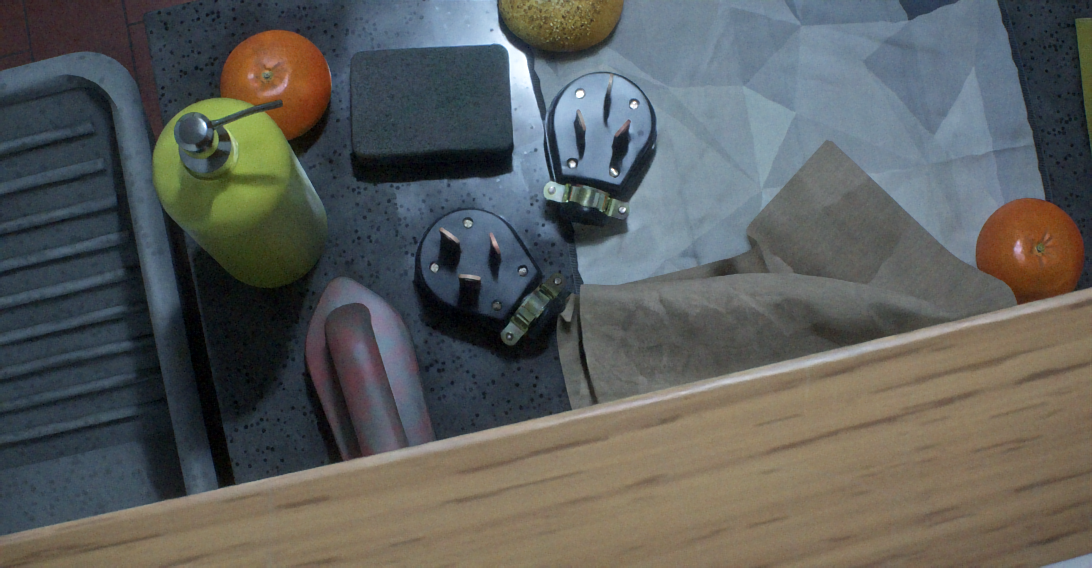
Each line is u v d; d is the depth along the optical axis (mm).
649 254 1109
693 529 274
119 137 1148
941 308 1042
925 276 1105
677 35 1127
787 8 1130
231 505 274
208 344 1102
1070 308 278
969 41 1127
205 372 1269
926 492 274
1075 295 279
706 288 1063
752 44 1127
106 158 1202
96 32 2034
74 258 1248
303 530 274
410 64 1092
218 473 1159
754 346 1066
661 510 274
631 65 1124
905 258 1106
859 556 273
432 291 1070
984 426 276
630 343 1073
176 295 1136
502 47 1094
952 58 1125
